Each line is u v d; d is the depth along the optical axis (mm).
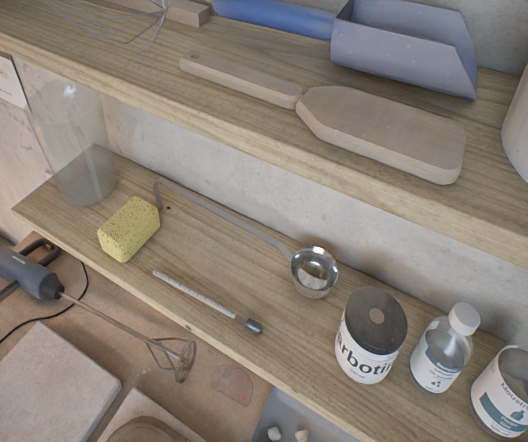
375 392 527
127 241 639
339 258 679
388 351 477
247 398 1040
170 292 624
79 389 1003
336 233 649
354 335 490
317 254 650
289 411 1022
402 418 506
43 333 1105
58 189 780
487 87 378
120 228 651
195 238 705
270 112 334
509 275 528
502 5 375
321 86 369
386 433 493
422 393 529
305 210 659
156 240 698
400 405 517
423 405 518
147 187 794
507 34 385
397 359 561
